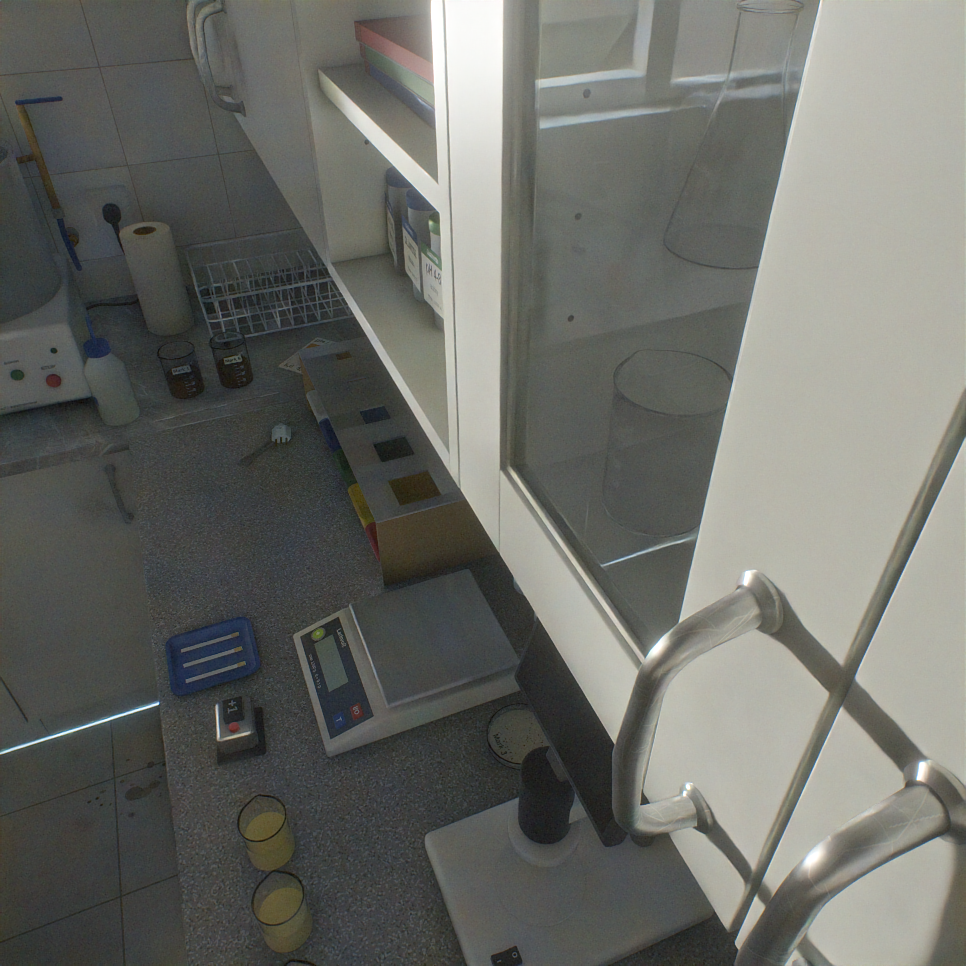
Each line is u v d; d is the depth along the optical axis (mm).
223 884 899
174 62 1755
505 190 375
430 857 892
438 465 1251
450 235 458
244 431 1557
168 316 1818
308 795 978
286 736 1041
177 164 1874
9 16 1609
